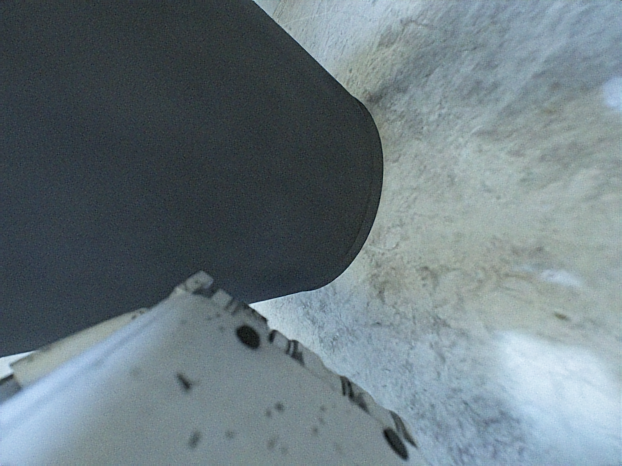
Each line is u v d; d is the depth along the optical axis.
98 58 0.065
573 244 0.104
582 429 0.097
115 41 0.067
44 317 0.084
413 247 0.162
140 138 0.074
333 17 0.260
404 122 0.177
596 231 0.099
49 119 0.060
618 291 0.093
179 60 0.079
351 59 0.230
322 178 0.135
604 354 0.094
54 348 0.053
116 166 0.072
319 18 0.282
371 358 0.180
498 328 0.122
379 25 0.205
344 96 0.166
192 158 0.085
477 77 0.140
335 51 0.251
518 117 0.123
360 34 0.223
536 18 0.121
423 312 0.153
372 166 0.177
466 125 0.143
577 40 0.109
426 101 0.164
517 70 0.125
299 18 0.321
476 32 0.143
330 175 0.139
